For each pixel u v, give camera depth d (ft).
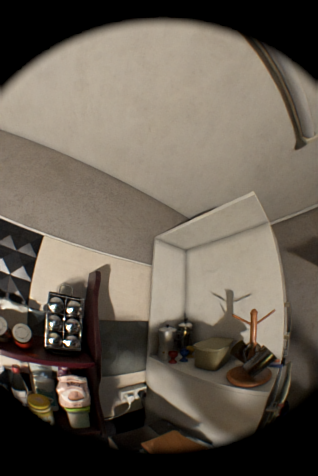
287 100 0.828
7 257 1.075
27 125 1.216
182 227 2.277
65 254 1.655
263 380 0.689
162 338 1.892
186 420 0.787
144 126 1.675
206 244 2.830
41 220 1.540
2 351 0.391
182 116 1.504
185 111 1.428
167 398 1.183
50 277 1.424
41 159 1.651
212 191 2.881
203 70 0.851
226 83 0.949
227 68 0.753
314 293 2.076
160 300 2.365
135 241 2.541
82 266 1.772
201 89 1.100
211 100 1.220
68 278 1.587
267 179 2.294
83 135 1.713
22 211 1.352
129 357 1.701
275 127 1.296
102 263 1.988
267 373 0.777
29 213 1.426
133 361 1.705
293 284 2.662
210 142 1.844
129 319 1.955
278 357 1.041
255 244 2.019
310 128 0.895
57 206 1.752
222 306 2.104
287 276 2.881
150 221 2.929
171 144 1.957
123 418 0.998
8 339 0.543
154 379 1.515
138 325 2.026
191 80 1.003
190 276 2.877
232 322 1.850
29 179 1.477
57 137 1.633
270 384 0.607
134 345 1.842
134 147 2.021
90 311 1.329
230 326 1.844
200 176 2.536
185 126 1.647
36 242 1.416
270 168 2.033
